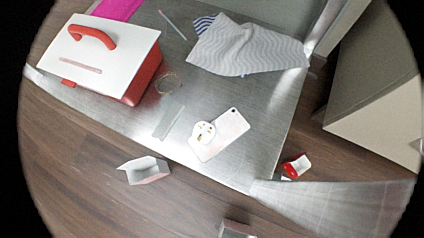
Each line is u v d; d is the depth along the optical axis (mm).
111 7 521
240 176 376
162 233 513
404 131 333
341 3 329
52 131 605
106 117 413
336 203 94
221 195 549
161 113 417
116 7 520
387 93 277
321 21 389
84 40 380
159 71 451
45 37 753
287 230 517
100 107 421
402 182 58
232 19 506
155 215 529
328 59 706
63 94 432
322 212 103
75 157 578
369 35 401
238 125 402
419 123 284
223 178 374
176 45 476
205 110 420
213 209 536
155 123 410
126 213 528
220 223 524
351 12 410
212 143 389
